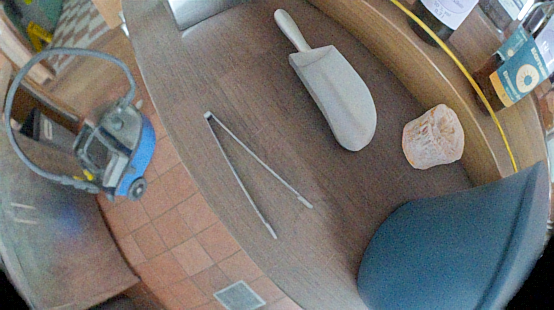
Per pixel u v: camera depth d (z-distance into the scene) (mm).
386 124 226
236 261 833
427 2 163
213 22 294
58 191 556
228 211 182
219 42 275
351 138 214
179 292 703
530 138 93
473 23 157
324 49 240
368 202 186
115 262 625
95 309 289
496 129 149
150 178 1005
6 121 197
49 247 267
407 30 209
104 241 675
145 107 1200
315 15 307
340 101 233
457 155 148
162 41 277
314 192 192
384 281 99
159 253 811
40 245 219
